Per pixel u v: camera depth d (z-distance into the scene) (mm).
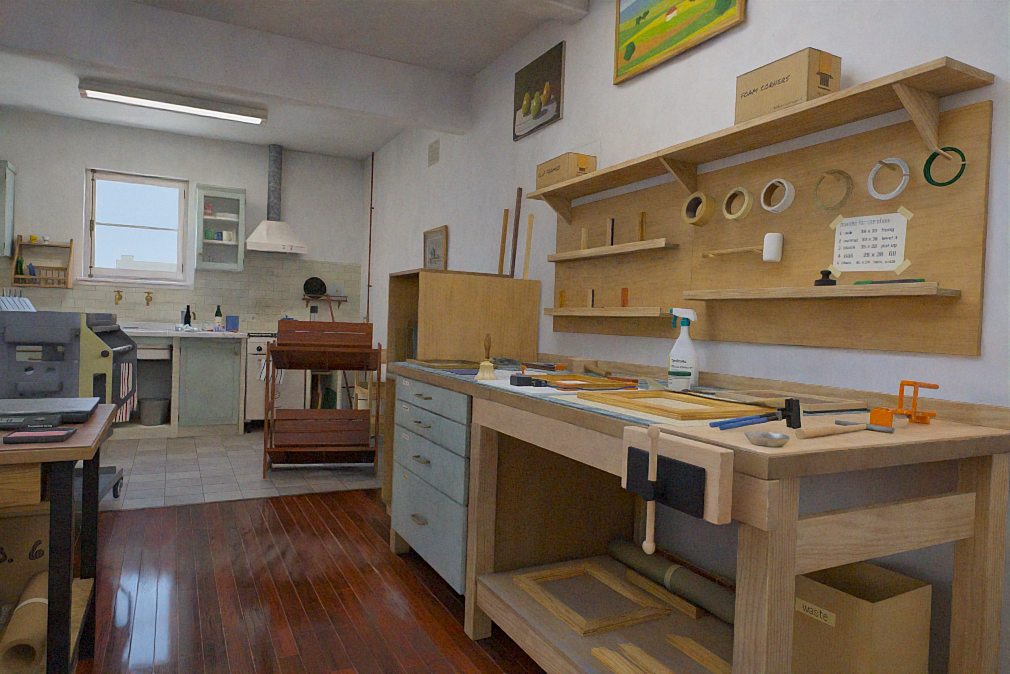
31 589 1648
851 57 1831
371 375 5014
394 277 3456
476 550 2124
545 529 2291
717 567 2232
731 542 2179
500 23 3419
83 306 5497
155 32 3374
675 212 2435
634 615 1835
